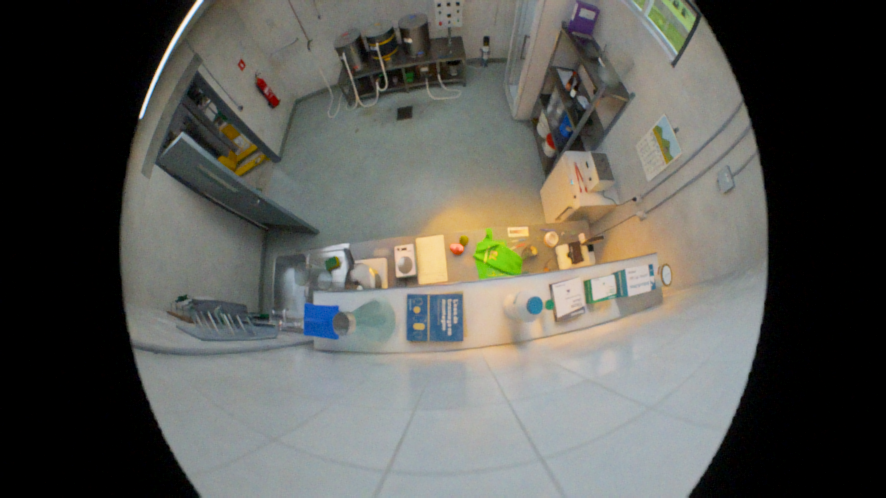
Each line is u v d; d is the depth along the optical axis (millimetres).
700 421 63
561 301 739
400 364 602
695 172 740
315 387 364
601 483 88
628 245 1563
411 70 3030
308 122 3165
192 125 2010
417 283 1544
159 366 124
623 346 386
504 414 254
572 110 1753
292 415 230
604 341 483
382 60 2564
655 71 857
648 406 147
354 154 2901
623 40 1057
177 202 1108
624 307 739
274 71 2531
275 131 2825
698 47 341
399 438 215
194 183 1285
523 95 2417
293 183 2890
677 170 899
